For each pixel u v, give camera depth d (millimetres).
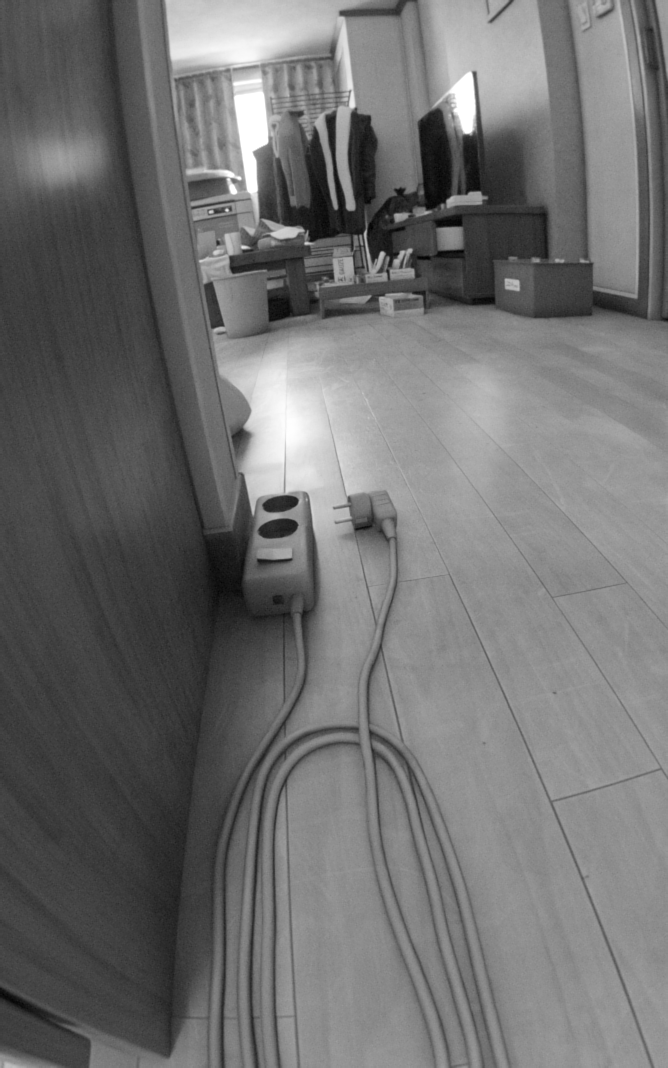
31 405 179
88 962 136
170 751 276
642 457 649
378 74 3247
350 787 293
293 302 2329
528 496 585
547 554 481
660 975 166
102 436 249
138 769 228
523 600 427
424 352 1327
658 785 259
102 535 236
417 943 207
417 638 403
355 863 249
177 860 245
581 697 329
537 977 182
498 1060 147
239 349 1689
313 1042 167
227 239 2146
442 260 2309
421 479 652
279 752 315
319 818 276
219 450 475
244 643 418
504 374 1069
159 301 360
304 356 1435
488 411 860
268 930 214
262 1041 165
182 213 399
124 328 294
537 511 554
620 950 183
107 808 187
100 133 250
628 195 1586
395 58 3185
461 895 221
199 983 193
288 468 727
